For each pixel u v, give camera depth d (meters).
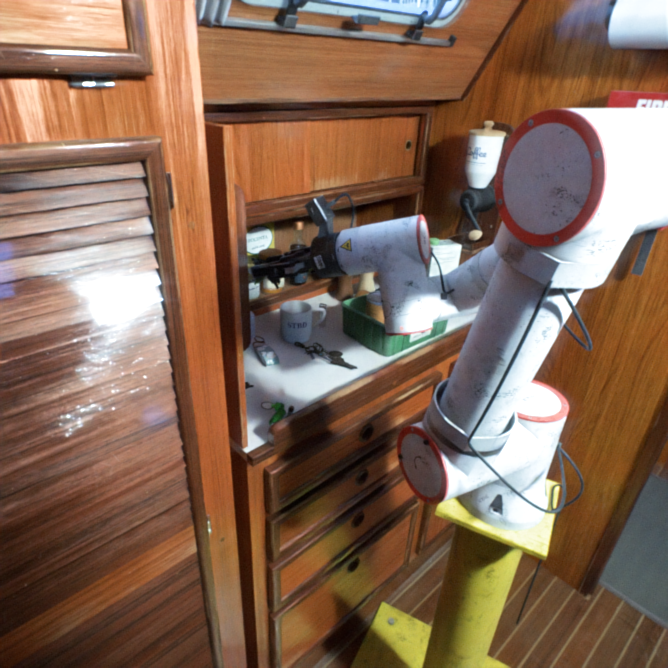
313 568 1.150
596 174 0.395
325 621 1.308
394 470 1.229
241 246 0.778
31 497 0.620
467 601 0.934
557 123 0.417
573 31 1.156
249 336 0.862
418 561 1.716
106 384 0.635
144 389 0.675
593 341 1.344
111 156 0.524
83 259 0.553
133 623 0.839
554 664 1.430
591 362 1.366
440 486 0.679
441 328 1.242
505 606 1.581
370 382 0.998
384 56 1.092
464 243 1.484
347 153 1.350
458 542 0.910
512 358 0.520
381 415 1.079
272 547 0.988
